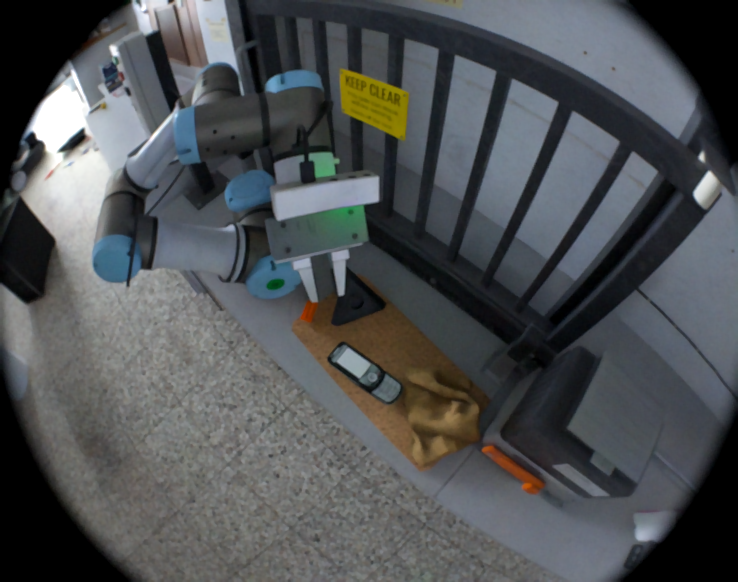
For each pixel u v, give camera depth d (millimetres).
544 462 395
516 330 561
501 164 640
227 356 1166
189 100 326
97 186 1676
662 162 213
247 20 453
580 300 479
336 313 628
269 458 996
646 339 611
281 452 1009
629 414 309
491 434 469
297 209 272
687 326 491
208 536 829
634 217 328
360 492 952
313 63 774
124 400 1047
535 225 684
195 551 790
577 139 470
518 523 455
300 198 268
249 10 424
